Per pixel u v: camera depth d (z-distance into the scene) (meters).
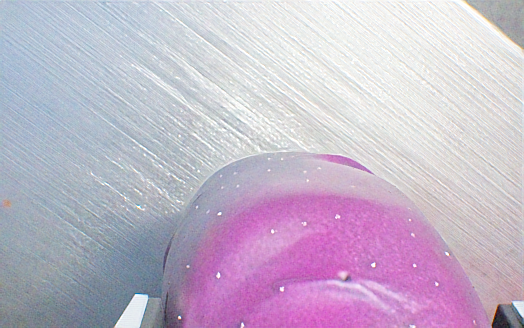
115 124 0.194
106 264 0.214
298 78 0.182
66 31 0.185
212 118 0.190
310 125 0.187
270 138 0.190
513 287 0.200
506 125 0.180
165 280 0.084
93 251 0.213
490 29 0.171
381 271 0.058
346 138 0.187
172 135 0.193
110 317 0.223
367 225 0.064
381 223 0.065
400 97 0.181
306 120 0.186
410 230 0.067
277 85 0.183
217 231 0.067
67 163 0.201
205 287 0.064
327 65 0.179
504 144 0.182
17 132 0.199
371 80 0.180
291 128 0.188
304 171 0.078
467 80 0.176
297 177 0.075
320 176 0.076
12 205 0.210
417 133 0.184
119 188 0.203
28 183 0.206
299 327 0.055
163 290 0.085
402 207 0.073
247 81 0.184
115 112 0.193
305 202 0.066
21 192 0.207
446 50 0.174
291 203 0.066
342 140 0.188
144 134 0.194
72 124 0.196
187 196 0.201
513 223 0.191
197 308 0.064
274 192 0.069
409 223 0.068
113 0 0.180
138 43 0.184
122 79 0.188
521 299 0.201
